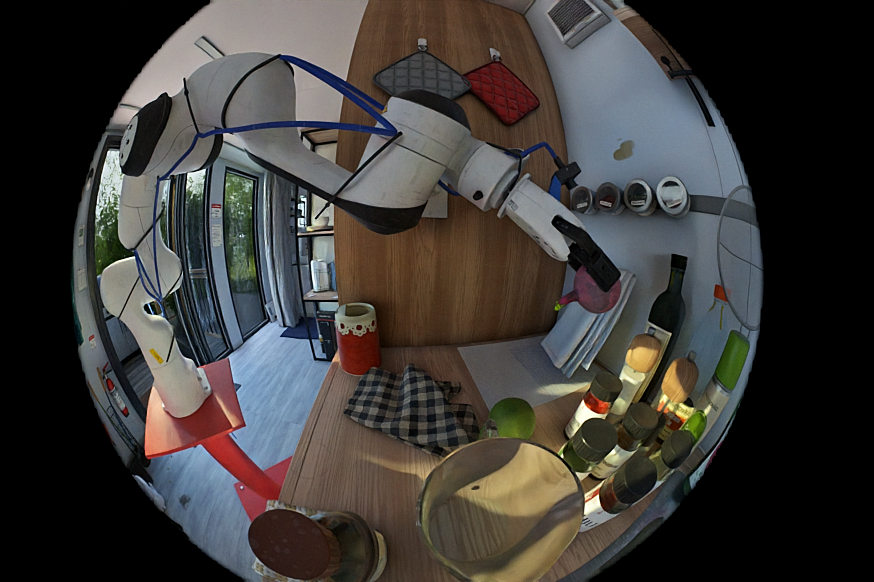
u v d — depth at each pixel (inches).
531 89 12.24
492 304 17.12
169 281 8.13
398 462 6.62
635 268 8.96
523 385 11.41
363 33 9.17
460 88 11.65
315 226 56.21
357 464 6.27
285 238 84.47
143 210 3.68
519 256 16.31
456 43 10.39
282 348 70.18
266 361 59.50
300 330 87.13
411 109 5.32
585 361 10.37
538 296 17.52
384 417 9.10
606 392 5.03
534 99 12.10
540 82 11.94
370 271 15.36
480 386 11.90
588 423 3.95
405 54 10.63
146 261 5.22
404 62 10.52
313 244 67.53
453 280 16.21
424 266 15.70
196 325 40.79
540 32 8.25
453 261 15.83
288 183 79.22
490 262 16.17
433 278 16.00
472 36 10.03
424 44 9.74
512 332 18.14
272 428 32.97
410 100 5.18
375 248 14.99
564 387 10.31
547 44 8.84
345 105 11.75
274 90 4.28
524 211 7.43
